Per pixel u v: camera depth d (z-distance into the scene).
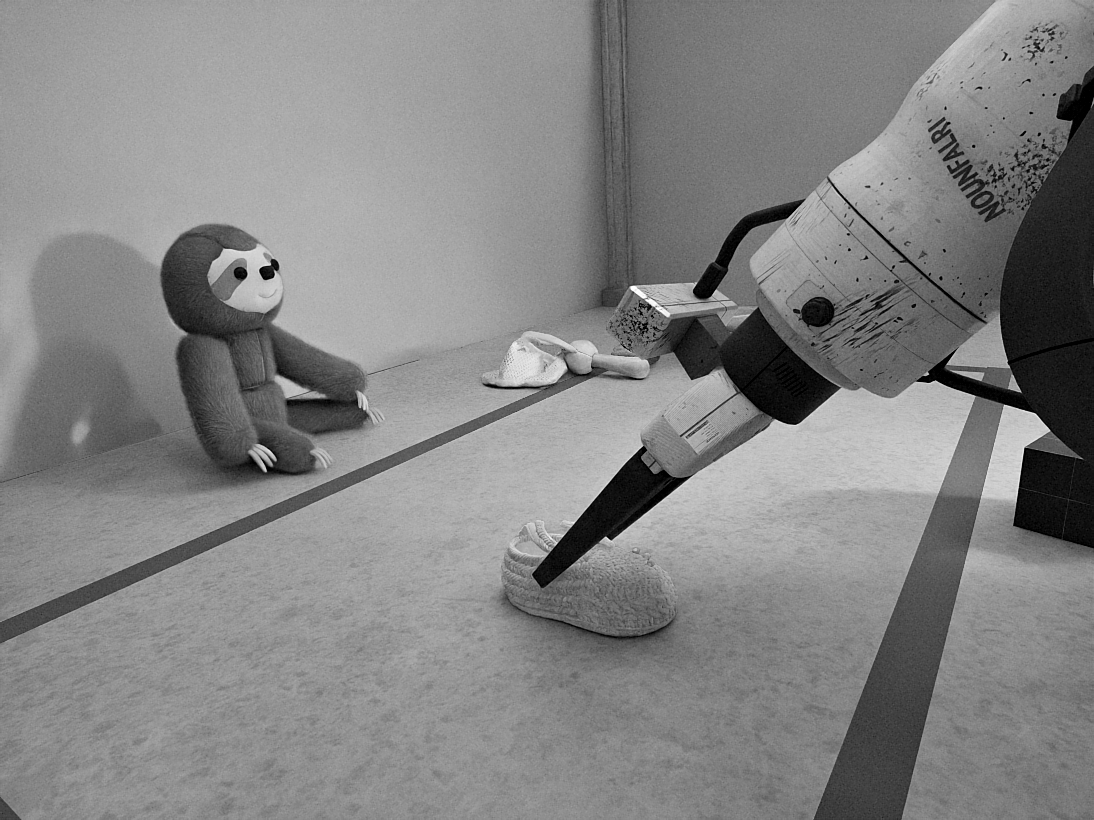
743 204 1.419
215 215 0.826
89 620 0.431
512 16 1.217
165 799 0.293
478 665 0.367
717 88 1.386
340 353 0.998
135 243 0.757
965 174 0.242
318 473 0.655
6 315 0.670
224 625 0.417
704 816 0.270
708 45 1.374
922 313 0.261
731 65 1.360
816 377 0.301
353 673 0.367
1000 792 0.273
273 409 0.710
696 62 1.395
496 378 0.956
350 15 0.947
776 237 0.297
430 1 1.060
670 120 1.456
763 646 0.369
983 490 0.537
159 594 0.457
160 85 0.759
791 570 0.441
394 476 0.637
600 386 0.902
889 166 0.260
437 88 1.092
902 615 0.388
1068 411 0.171
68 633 0.419
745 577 0.436
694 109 1.422
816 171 1.327
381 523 0.542
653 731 0.315
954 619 0.382
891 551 0.456
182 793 0.296
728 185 1.425
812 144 1.318
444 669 0.366
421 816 0.278
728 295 1.488
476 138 1.178
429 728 0.325
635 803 0.278
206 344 0.648
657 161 1.495
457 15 1.109
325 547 0.508
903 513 0.508
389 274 1.056
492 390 0.914
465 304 1.204
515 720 0.327
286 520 0.557
